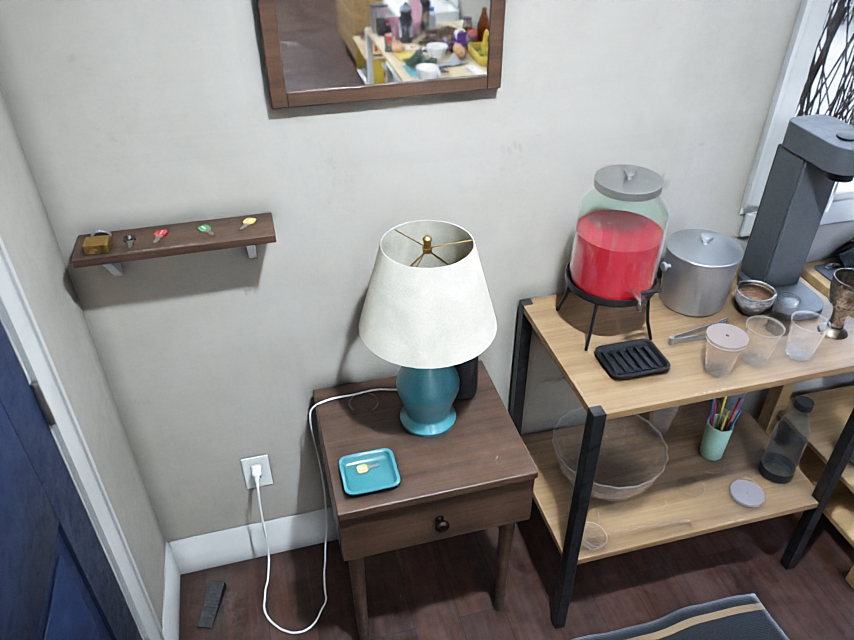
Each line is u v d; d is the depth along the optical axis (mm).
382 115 1447
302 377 1788
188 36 1272
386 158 1504
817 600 2014
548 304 1784
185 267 1530
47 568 1104
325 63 1339
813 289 1835
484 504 1617
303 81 1348
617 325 1714
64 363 1344
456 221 1639
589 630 1940
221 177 1436
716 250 1677
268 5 1253
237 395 1768
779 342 1661
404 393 1601
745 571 2086
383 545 1607
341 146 1463
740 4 1512
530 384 2017
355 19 1308
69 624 1170
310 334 1717
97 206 1405
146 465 1822
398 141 1489
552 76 1494
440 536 1643
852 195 1908
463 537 2178
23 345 1119
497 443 1649
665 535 1828
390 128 1468
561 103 1536
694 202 1789
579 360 1609
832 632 1939
